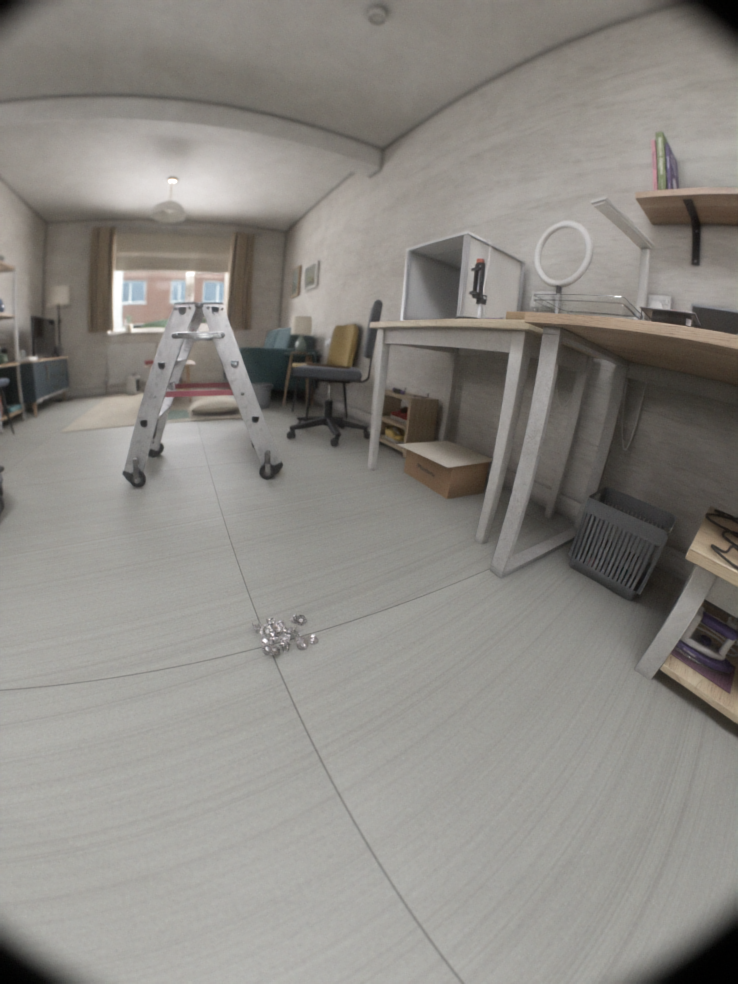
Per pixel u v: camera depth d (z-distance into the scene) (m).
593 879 0.212
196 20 0.691
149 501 1.196
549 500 1.342
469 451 1.670
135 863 0.223
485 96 1.184
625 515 0.806
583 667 0.603
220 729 0.456
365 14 0.756
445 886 0.247
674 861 0.186
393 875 0.266
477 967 0.140
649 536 0.746
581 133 0.870
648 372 0.892
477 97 1.229
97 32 0.561
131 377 3.712
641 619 0.731
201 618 0.694
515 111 1.083
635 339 0.563
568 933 0.152
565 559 1.039
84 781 0.302
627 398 1.059
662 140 0.526
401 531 1.170
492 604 0.823
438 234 1.802
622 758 0.384
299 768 0.413
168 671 0.544
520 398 0.943
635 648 0.634
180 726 0.444
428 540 1.124
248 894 0.226
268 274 4.408
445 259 1.468
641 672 0.555
